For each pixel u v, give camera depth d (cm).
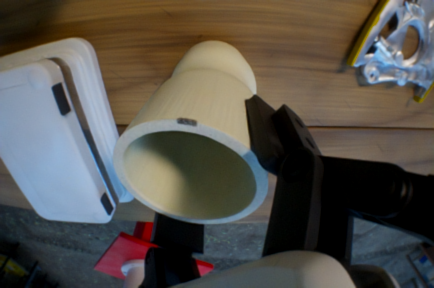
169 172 12.4
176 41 18.3
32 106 14.3
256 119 7.6
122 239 34.7
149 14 16.9
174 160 13.3
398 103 21.6
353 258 218.7
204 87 8.6
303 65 19.5
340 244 5.1
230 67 13.0
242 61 14.3
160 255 9.6
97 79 18.3
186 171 13.2
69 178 17.9
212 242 178.4
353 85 20.5
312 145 7.1
